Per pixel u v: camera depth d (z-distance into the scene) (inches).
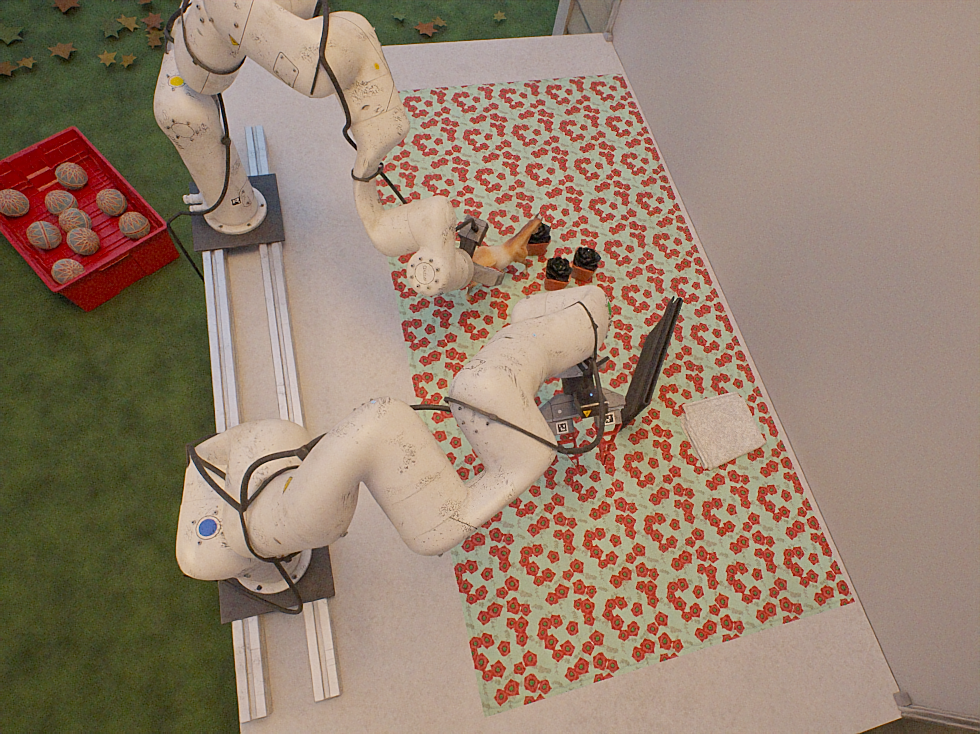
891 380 36.91
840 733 39.36
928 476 35.61
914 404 35.63
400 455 21.13
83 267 72.68
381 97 30.47
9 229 72.33
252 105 53.82
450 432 44.04
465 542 41.05
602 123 58.59
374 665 37.39
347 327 46.35
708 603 41.56
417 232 34.51
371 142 31.49
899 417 36.84
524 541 41.60
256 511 22.92
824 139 38.50
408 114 55.78
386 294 47.95
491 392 22.37
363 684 36.90
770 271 45.89
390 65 58.01
